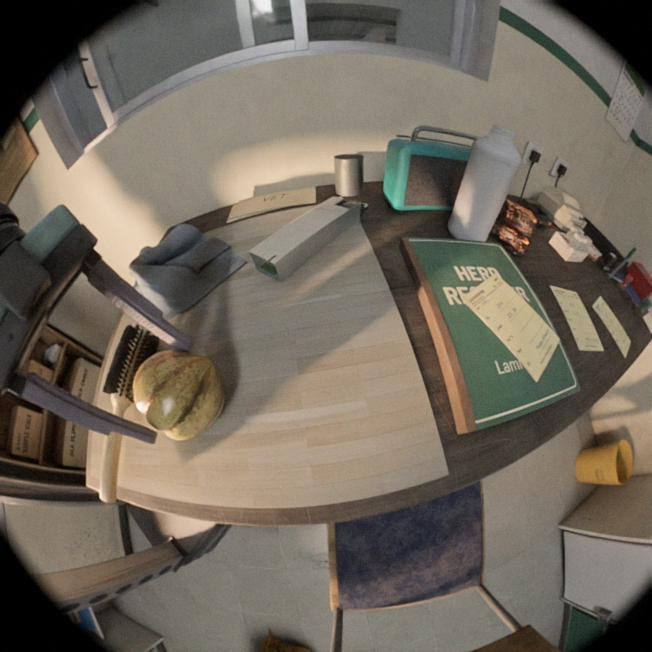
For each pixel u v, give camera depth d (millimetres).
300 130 348
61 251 53
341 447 188
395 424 197
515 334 217
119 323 282
